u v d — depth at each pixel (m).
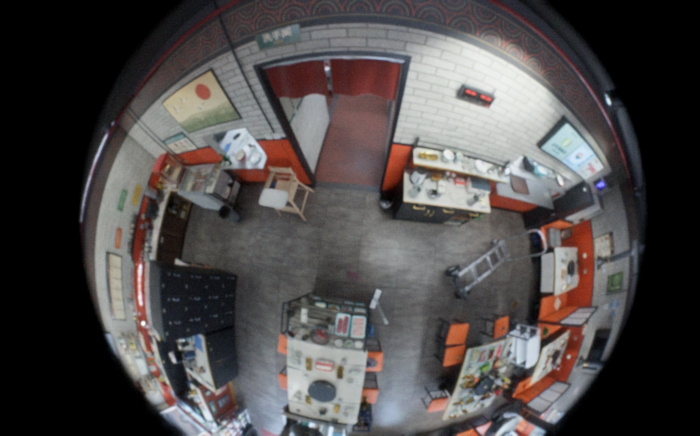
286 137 1.717
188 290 1.294
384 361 2.097
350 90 1.168
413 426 1.508
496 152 1.480
